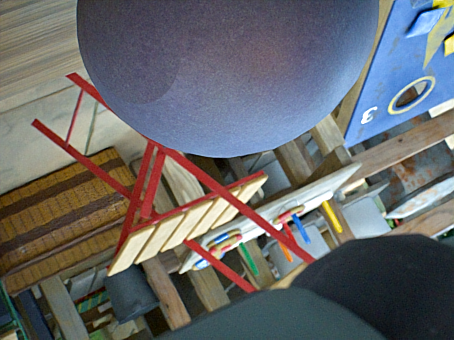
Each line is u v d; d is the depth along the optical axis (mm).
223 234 3123
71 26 254
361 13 201
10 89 272
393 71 3448
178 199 3155
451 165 4290
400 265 62
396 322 59
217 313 60
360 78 3418
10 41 244
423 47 3423
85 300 4009
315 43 189
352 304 60
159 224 2216
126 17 182
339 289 62
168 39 180
